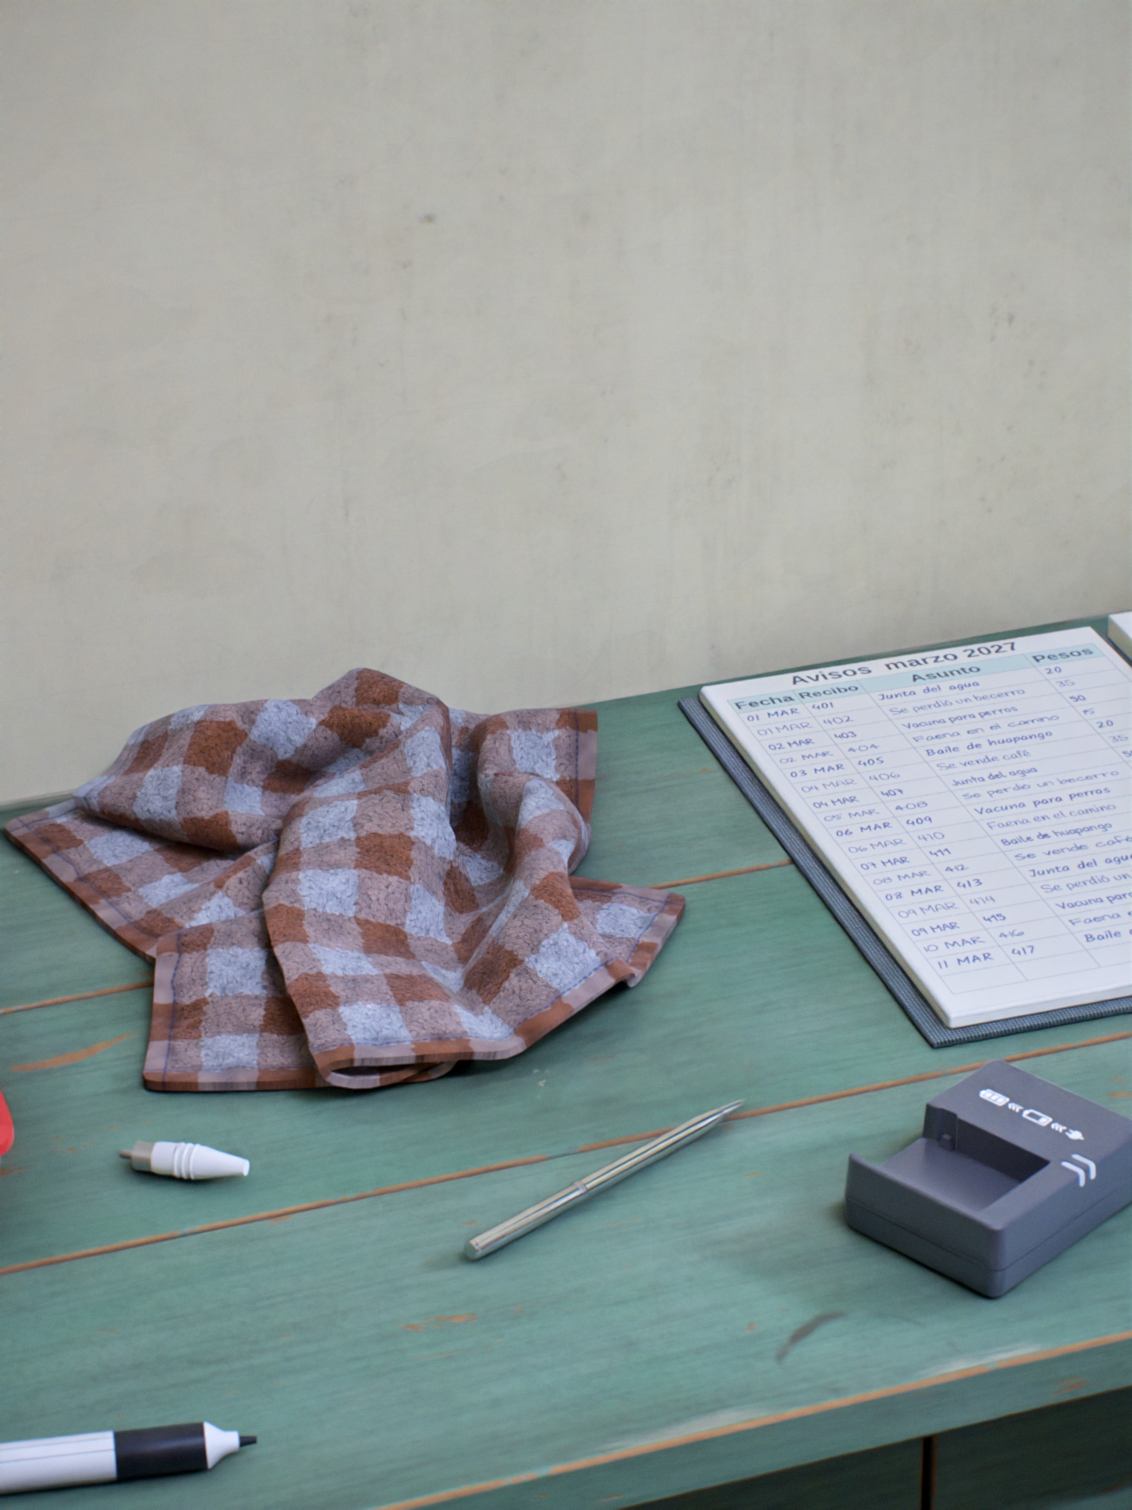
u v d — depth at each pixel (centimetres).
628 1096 132.9
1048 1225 122.2
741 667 164.6
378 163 148.0
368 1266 123.8
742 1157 129.3
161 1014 137.1
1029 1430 125.8
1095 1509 128.6
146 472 150.6
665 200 153.0
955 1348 119.2
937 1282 122.5
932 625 167.1
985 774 152.2
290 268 148.7
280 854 142.7
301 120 146.1
